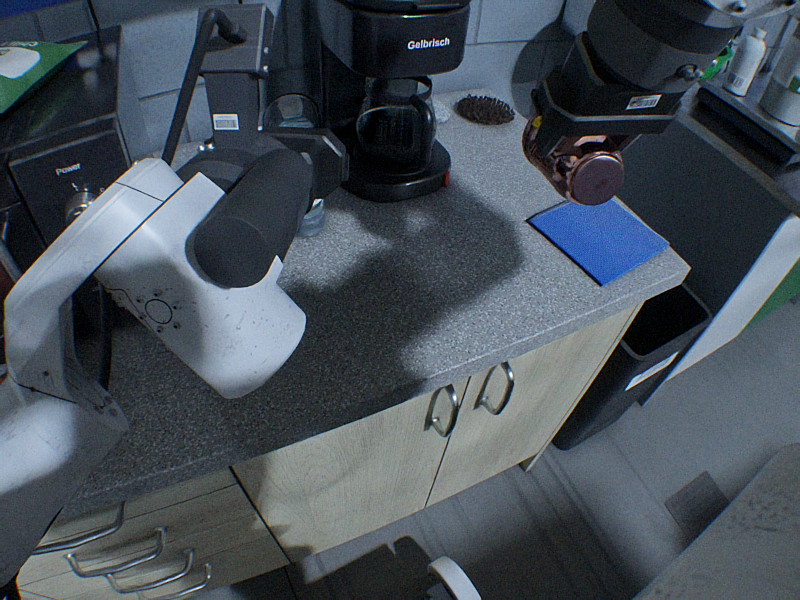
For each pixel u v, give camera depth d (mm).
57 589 671
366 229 721
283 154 262
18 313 176
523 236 733
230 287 228
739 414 1562
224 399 524
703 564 66
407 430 755
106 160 411
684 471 1417
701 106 1151
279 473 671
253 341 234
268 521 798
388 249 695
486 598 1165
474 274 673
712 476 1403
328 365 563
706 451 1465
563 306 644
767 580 55
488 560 1235
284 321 247
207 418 506
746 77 1001
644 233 746
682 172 1180
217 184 267
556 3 976
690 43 237
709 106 1121
